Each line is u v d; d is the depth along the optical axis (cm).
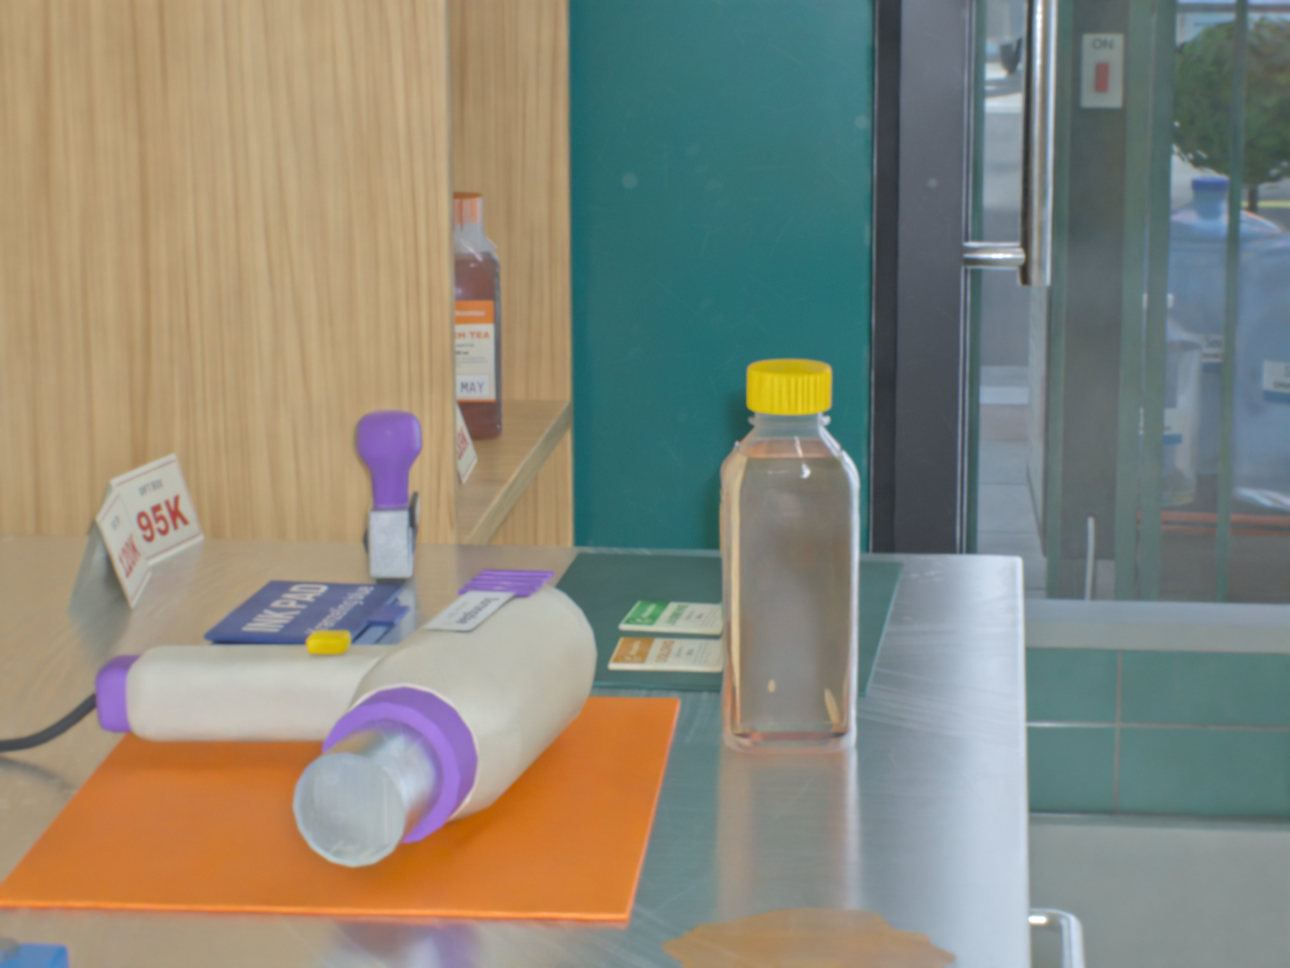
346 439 169.1
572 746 127.5
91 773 125.2
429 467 168.9
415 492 158.1
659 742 128.0
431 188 165.5
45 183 167.9
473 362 199.2
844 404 218.6
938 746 128.3
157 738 124.9
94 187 167.6
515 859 113.8
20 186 168.1
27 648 144.0
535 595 124.8
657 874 113.0
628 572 156.6
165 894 110.3
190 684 124.0
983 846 115.9
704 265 217.6
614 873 112.2
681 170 216.4
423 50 164.0
